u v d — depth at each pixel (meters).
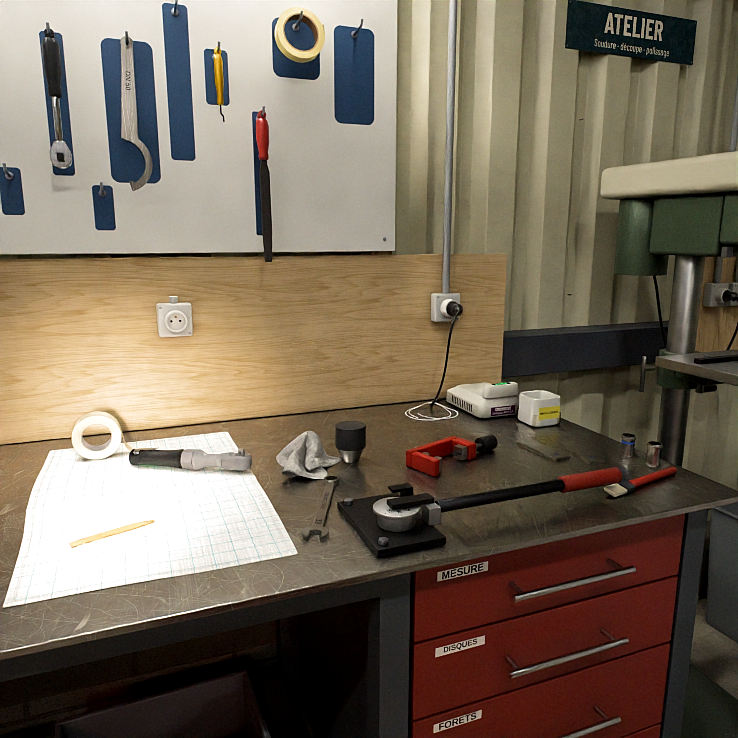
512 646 1.052
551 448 1.346
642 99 2.013
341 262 1.583
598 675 1.145
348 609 1.251
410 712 1.010
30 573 0.854
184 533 0.971
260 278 1.515
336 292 1.594
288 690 1.699
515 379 2.057
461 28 1.726
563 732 1.140
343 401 1.661
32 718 1.531
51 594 0.805
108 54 1.290
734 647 2.113
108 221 1.350
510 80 1.797
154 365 1.463
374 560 0.894
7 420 1.371
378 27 1.484
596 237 2.018
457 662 1.014
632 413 2.226
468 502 0.996
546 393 1.573
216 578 0.847
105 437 1.430
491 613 1.020
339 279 1.590
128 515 1.031
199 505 1.071
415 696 0.995
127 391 1.452
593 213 2.002
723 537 2.130
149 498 1.096
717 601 2.186
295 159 1.472
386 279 1.638
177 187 1.389
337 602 0.907
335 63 1.463
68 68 1.269
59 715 1.554
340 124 1.495
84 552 0.911
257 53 1.396
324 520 1.003
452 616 0.992
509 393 1.584
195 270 1.456
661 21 1.945
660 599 1.168
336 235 1.545
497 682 1.055
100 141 1.316
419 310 1.692
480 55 1.779
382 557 0.903
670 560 1.157
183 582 0.837
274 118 1.437
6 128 1.250
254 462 1.276
